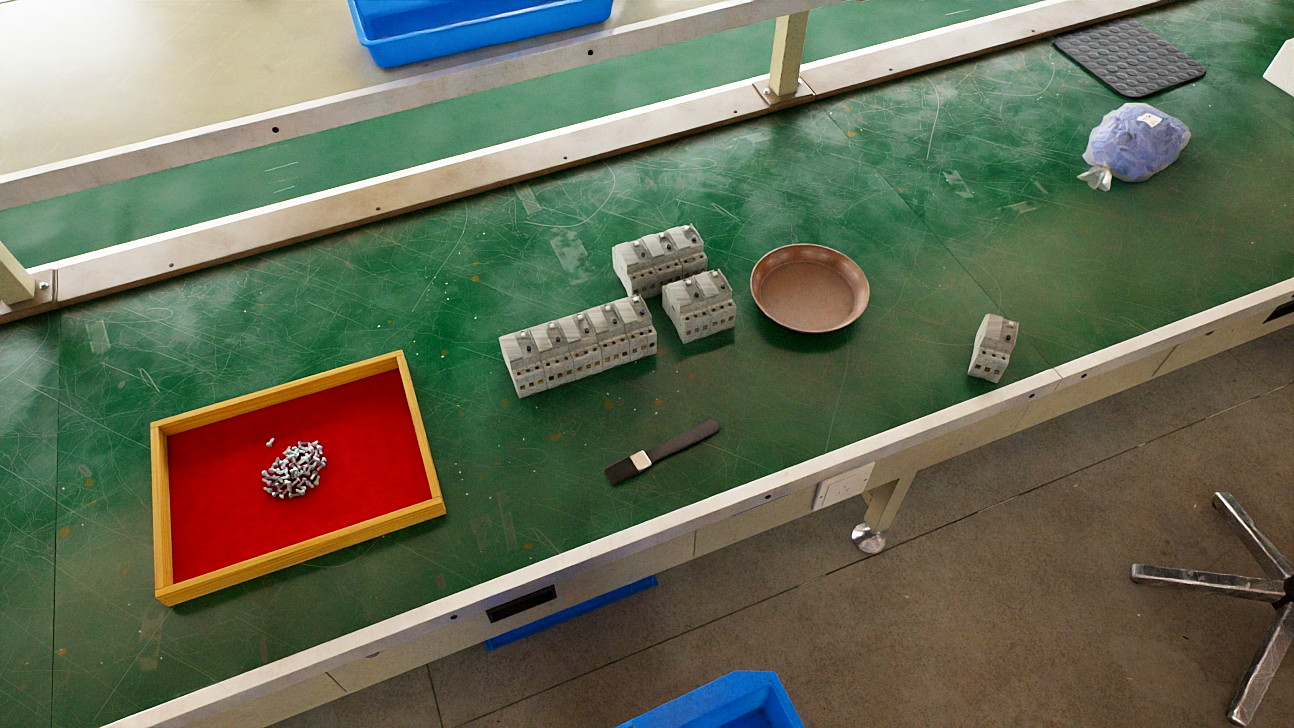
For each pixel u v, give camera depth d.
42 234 1.383
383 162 1.477
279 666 0.946
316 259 1.336
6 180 0.943
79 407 1.170
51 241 1.372
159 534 1.015
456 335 1.235
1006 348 1.131
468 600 0.989
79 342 1.241
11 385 1.195
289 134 1.029
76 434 1.143
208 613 0.987
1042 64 1.615
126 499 1.081
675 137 1.499
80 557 1.033
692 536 1.134
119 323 1.262
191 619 0.983
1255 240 1.321
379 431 1.128
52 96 1.040
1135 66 1.599
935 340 1.212
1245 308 1.236
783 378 1.177
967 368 1.181
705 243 1.340
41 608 0.994
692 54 1.658
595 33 1.099
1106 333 1.214
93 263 1.323
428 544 1.034
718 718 0.905
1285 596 1.618
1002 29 1.669
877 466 1.205
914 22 1.712
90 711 0.922
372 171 1.463
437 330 1.242
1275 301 1.262
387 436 1.123
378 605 0.989
